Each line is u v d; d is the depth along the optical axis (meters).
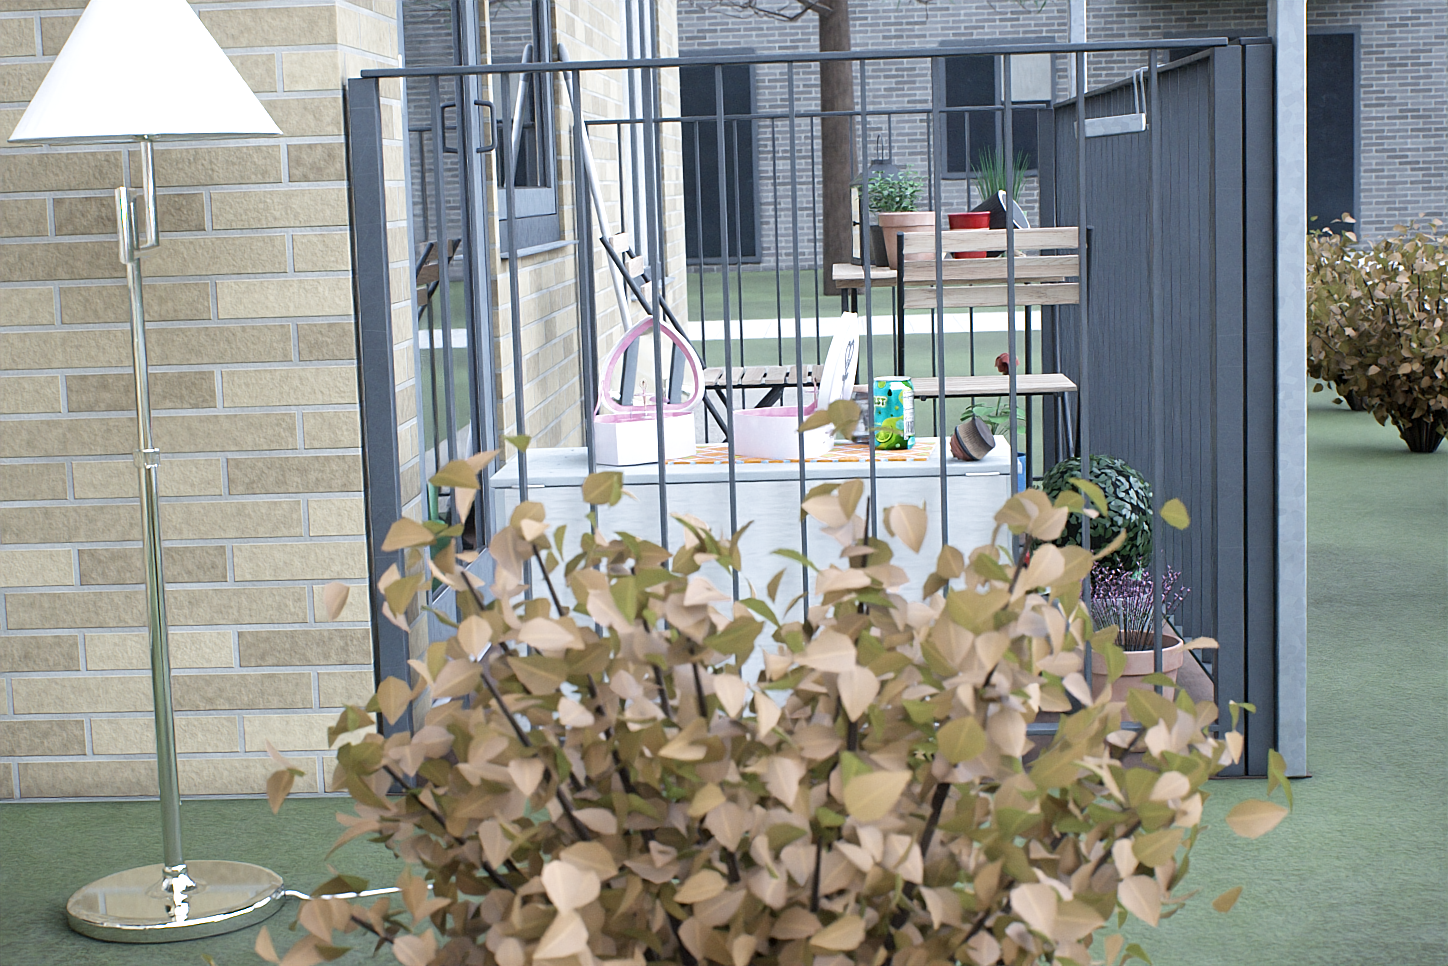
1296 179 3.296
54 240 3.412
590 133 6.774
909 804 1.835
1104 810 1.995
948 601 1.718
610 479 1.877
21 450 3.458
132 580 3.476
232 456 3.442
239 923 2.878
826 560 3.488
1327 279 8.253
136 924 2.837
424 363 4.158
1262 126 3.303
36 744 3.519
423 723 3.878
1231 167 3.313
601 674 1.901
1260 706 3.417
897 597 1.905
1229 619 3.402
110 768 3.518
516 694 1.879
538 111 5.860
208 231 3.398
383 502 3.445
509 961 1.691
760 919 1.790
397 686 2.070
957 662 1.763
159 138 3.289
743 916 1.711
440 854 1.872
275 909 2.940
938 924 1.772
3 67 3.381
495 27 5.151
